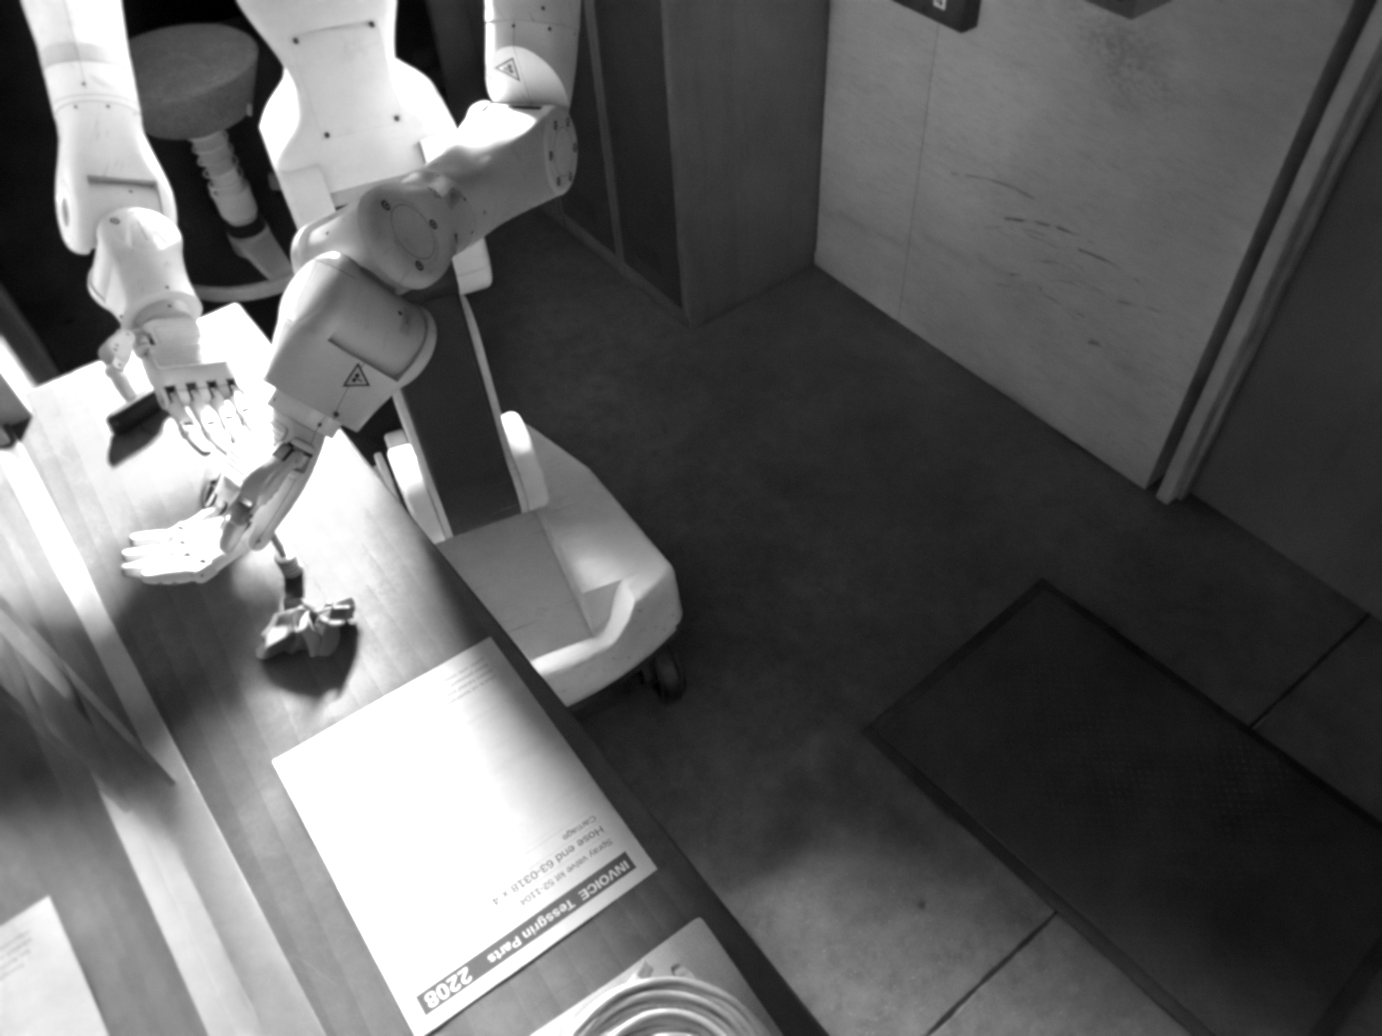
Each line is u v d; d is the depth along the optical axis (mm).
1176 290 2061
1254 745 1971
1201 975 1710
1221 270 1960
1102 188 2079
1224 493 2303
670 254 2647
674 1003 730
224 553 786
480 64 2977
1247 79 1742
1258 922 1763
